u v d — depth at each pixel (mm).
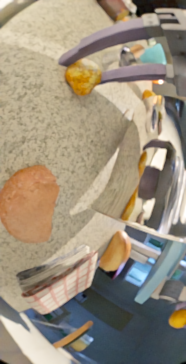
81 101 132
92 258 186
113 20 86
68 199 164
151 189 103
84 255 196
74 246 206
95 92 144
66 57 68
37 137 106
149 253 534
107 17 73
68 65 81
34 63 68
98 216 243
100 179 212
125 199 111
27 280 108
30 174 89
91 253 192
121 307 2115
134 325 1337
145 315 1611
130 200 107
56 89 101
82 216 200
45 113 104
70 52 64
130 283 2104
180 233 73
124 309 2026
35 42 52
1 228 94
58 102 110
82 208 194
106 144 199
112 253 295
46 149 119
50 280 122
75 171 161
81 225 205
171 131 116
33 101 89
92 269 203
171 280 308
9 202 76
